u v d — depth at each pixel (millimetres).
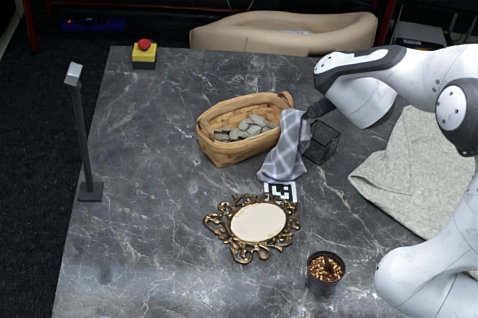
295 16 2485
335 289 1464
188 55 1875
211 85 1806
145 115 1709
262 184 1613
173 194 1564
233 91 1801
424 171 1704
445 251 975
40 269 2246
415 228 1574
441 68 960
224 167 1631
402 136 1745
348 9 2992
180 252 1472
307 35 1937
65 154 2560
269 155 1636
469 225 928
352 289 1469
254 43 1947
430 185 1677
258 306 1416
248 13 2462
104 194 1542
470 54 920
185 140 1671
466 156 901
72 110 2708
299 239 1530
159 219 1517
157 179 1585
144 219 1513
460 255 956
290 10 2966
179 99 1759
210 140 1552
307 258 1502
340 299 1450
